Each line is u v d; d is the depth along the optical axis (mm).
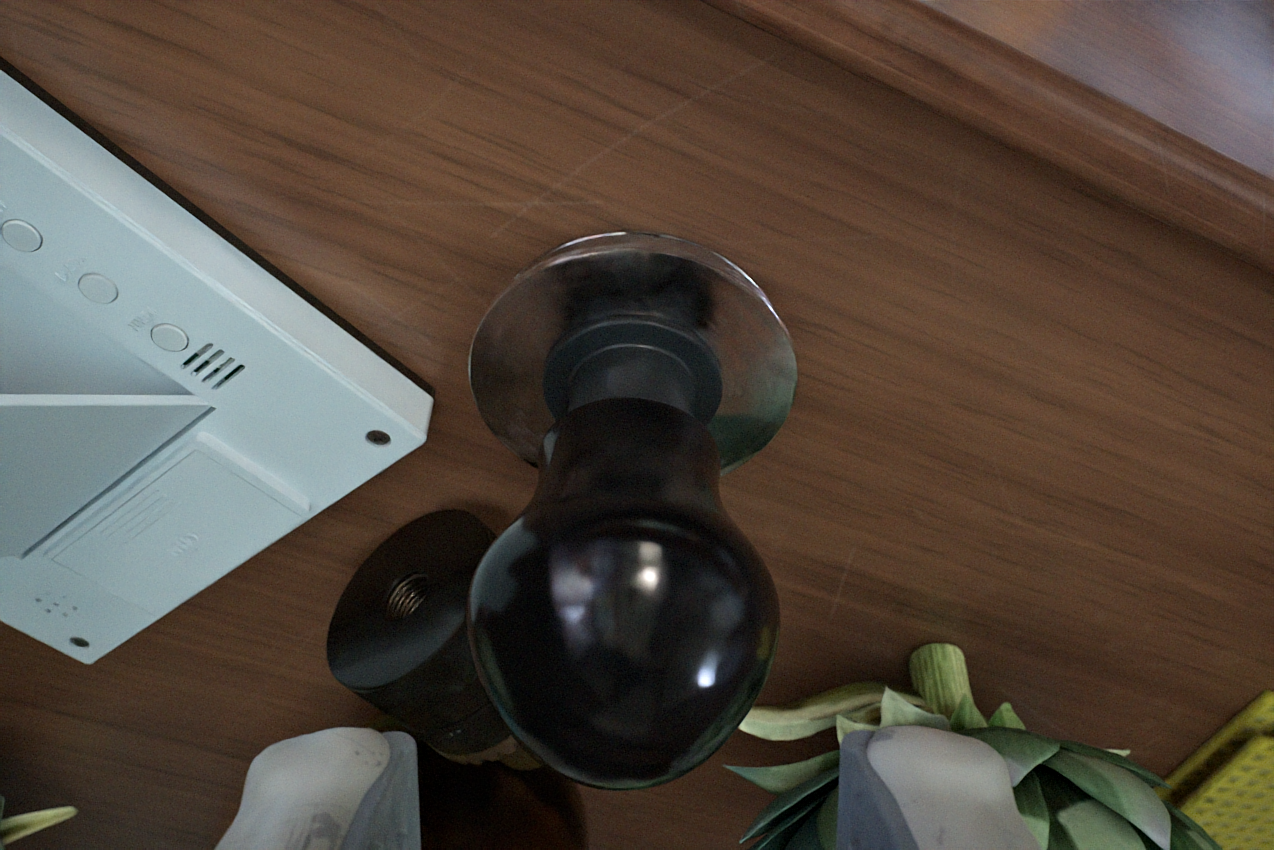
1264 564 290
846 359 248
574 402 227
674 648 175
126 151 218
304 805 93
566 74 205
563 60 203
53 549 269
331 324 239
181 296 221
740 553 186
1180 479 270
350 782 97
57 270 217
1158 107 193
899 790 97
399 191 222
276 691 339
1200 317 238
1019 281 233
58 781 377
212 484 253
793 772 278
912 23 175
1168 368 248
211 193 224
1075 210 222
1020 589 299
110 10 199
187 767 369
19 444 222
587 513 183
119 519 261
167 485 253
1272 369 247
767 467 271
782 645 318
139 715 349
